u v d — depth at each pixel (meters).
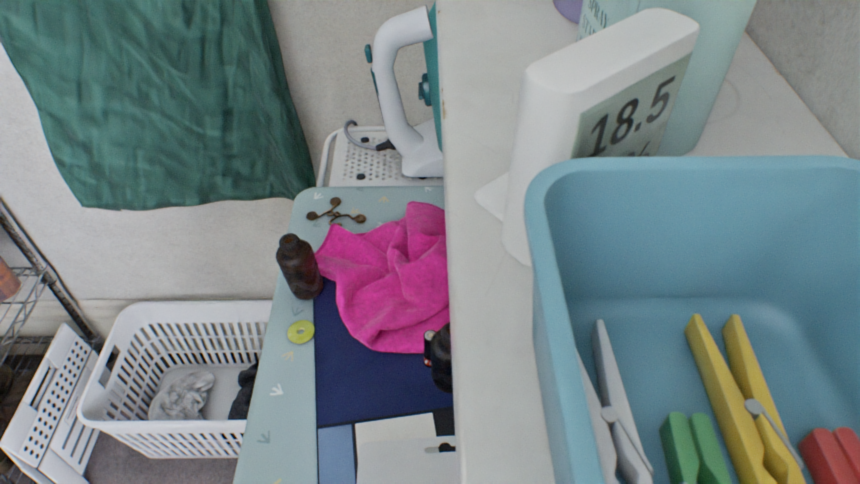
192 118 0.973
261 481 0.518
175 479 1.383
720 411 0.173
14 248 1.343
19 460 1.169
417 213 0.712
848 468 0.155
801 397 0.181
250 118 1.013
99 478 1.387
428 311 0.620
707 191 0.172
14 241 1.254
